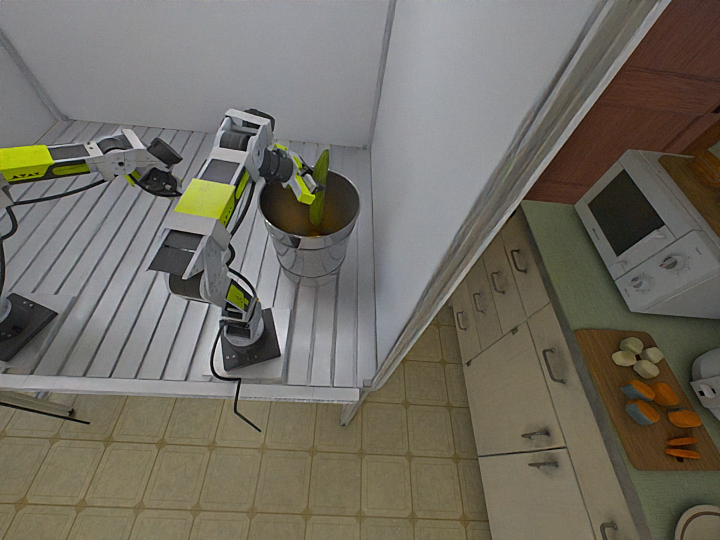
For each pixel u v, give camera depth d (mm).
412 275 541
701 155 881
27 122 1164
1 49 1059
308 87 1177
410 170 610
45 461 1305
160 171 750
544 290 1038
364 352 848
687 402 781
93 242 965
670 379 812
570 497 861
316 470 1380
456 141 381
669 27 1558
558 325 961
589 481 805
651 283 872
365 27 1016
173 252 415
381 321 817
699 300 853
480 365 1423
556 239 1093
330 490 1343
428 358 1727
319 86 1173
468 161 342
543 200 2522
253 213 1099
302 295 930
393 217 751
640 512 655
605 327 903
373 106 1214
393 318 672
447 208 396
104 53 1093
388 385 1622
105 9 988
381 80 1132
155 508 1254
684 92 1793
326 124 1300
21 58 1108
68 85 1186
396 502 1342
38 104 1202
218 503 1282
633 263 929
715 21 1529
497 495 1205
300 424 1478
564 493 883
